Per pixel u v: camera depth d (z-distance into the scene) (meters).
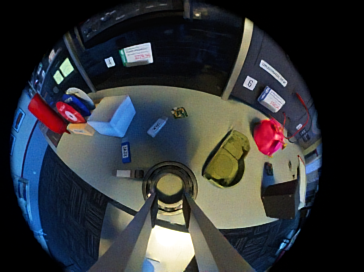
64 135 0.221
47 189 0.951
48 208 0.747
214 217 0.120
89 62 0.151
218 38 0.070
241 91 0.171
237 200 0.125
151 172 0.139
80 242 0.612
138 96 0.238
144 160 0.165
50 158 1.286
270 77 0.075
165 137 0.180
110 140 0.187
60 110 0.123
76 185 1.018
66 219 0.757
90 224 0.795
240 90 0.170
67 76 0.165
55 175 1.093
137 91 0.250
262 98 0.137
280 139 0.097
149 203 0.067
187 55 0.140
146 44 0.117
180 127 0.186
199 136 0.176
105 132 0.178
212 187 0.140
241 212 0.115
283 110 0.114
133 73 0.218
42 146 1.160
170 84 0.239
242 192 0.129
